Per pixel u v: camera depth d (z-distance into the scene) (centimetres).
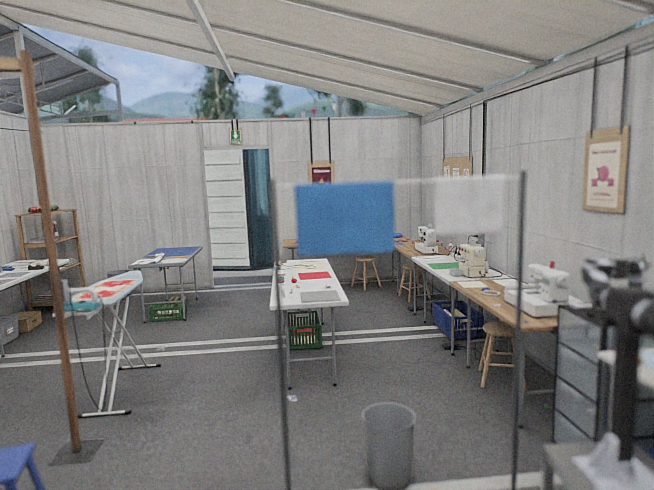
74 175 664.7
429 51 405.7
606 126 303.2
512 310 312.3
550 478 205.1
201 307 609.6
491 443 287.5
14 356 460.7
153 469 273.8
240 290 692.5
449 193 195.3
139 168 671.8
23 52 254.7
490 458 272.8
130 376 404.0
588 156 319.6
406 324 513.7
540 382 365.8
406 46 404.2
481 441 289.9
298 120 682.5
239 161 797.4
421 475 259.7
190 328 526.4
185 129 669.3
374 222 193.3
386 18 353.4
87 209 673.6
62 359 282.5
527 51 362.2
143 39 562.2
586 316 252.3
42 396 372.5
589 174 319.2
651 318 155.3
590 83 316.4
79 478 268.2
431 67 452.7
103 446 299.3
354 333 490.7
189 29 491.3
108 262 687.7
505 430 301.1
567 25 298.7
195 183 682.3
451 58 412.4
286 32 433.0
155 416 334.5
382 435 240.3
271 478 261.7
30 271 511.2
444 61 423.9
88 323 558.7
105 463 281.3
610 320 181.7
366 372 394.8
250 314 571.2
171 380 392.9
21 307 606.4
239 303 622.2
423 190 704.4
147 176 674.5
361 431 305.6
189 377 397.5
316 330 449.9
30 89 257.9
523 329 279.4
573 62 332.3
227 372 404.8
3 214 578.0
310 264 494.0
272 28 429.6
